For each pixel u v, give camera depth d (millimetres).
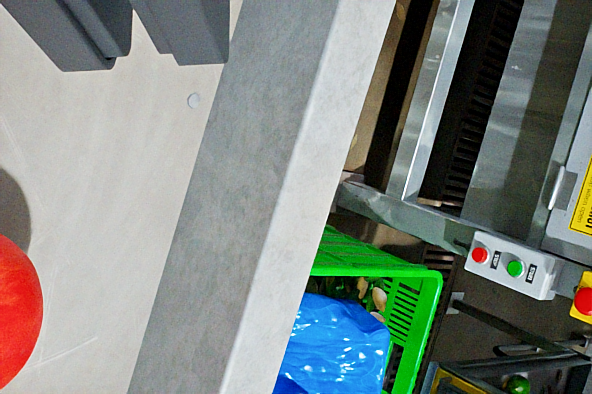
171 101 355
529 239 1186
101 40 74
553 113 1237
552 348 1717
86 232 343
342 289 1356
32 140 314
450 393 1307
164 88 350
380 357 1167
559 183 1150
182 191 374
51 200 327
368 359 1175
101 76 327
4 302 252
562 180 1150
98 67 77
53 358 350
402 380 1336
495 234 1233
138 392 378
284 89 334
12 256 265
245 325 331
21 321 258
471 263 1206
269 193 330
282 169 327
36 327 270
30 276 269
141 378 378
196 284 358
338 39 321
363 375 1185
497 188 1299
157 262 375
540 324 2316
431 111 1371
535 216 1182
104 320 363
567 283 1133
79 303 351
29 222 323
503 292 2099
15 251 270
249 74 354
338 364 1181
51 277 337
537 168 1248
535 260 1126
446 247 1298
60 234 334
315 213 341
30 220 323
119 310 368
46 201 326
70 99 320
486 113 1797
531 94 1270
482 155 1328
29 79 306
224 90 366
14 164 311
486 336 2104
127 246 360
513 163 1281
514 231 1267
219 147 361
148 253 370
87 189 337
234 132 355
